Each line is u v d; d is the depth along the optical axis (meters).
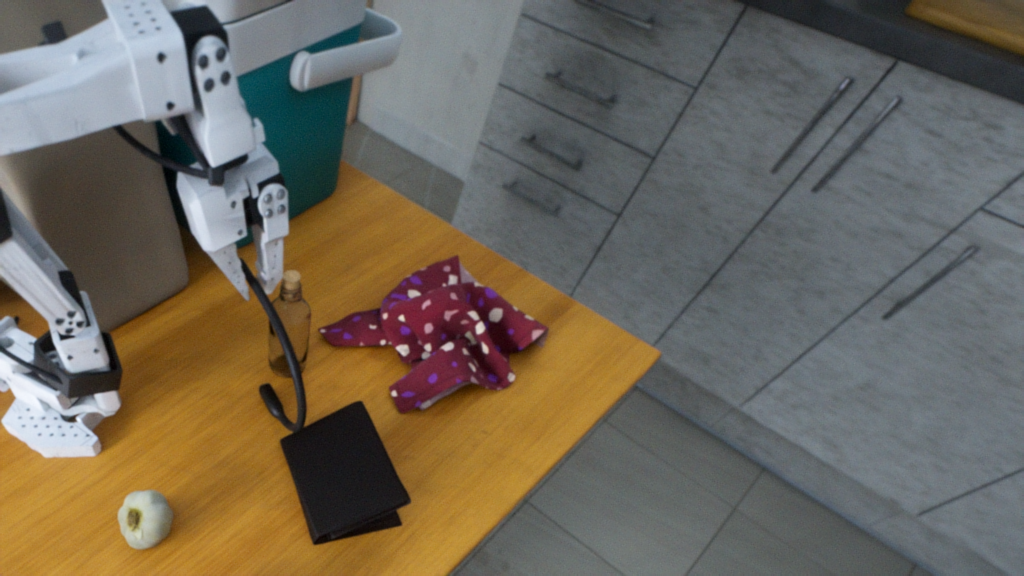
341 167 0.685
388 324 0.516
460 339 0.511
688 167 1.272
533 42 1.342
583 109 1.352
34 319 0.543
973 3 0.930
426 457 0.480
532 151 1.496
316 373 0.522
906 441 1.287
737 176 1.218
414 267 0.600
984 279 1.049
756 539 1.497
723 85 1.146
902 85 0.980
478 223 1.742
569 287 1.653
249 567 0.425
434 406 0.508
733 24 1.084
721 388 1.514
